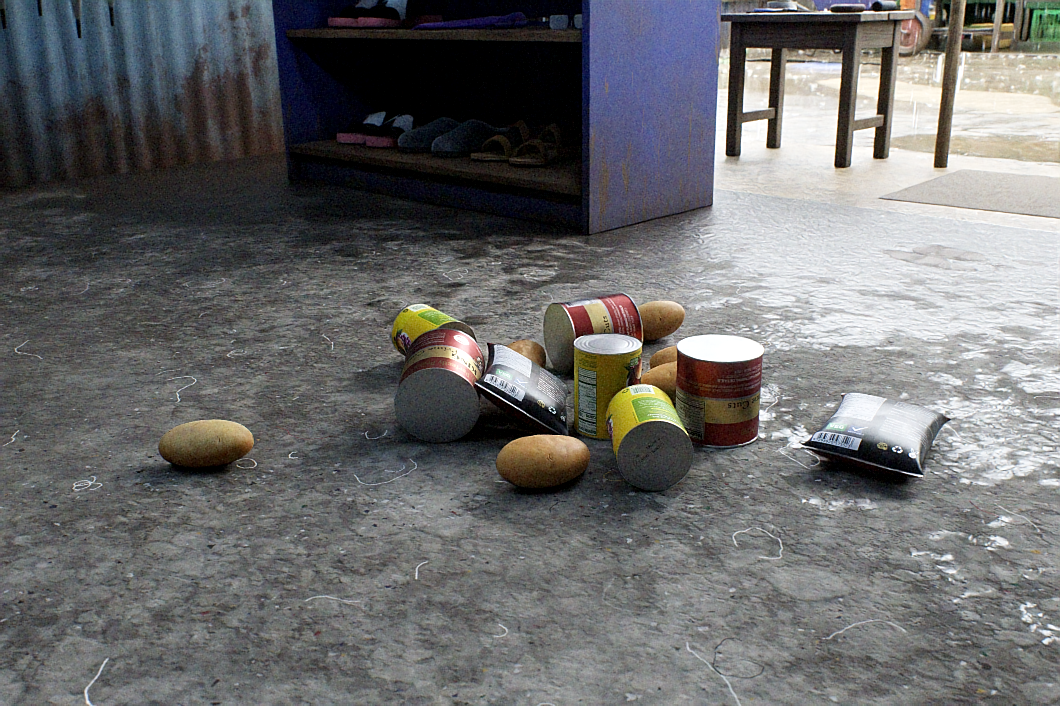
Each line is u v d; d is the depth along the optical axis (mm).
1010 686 727
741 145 3429
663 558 902
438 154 2559
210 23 3187
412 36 2416
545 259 1957
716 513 979
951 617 809
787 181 2742
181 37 3133
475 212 2408
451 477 1063
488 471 1075
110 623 821
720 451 1113
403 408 1129
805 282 1767
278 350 1466
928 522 955
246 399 1285
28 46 2832
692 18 2236
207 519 985
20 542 948
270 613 830
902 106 4734
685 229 2191
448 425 1138
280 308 1669
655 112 2215
